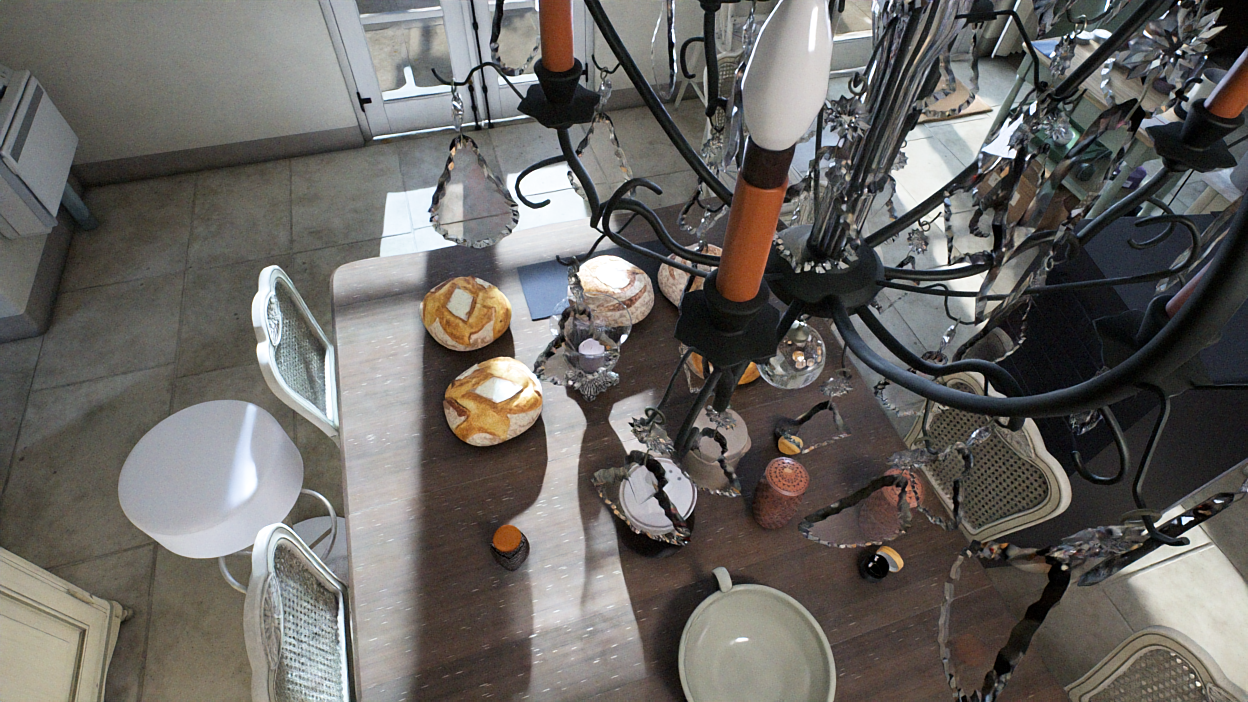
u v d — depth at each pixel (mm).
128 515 1496
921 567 1548
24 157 2537
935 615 1482
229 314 2869
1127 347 385
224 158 3437
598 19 588
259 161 3508
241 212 3265
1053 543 2162
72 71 2926
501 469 1652
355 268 2048
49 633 1739
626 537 1506
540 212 3365
